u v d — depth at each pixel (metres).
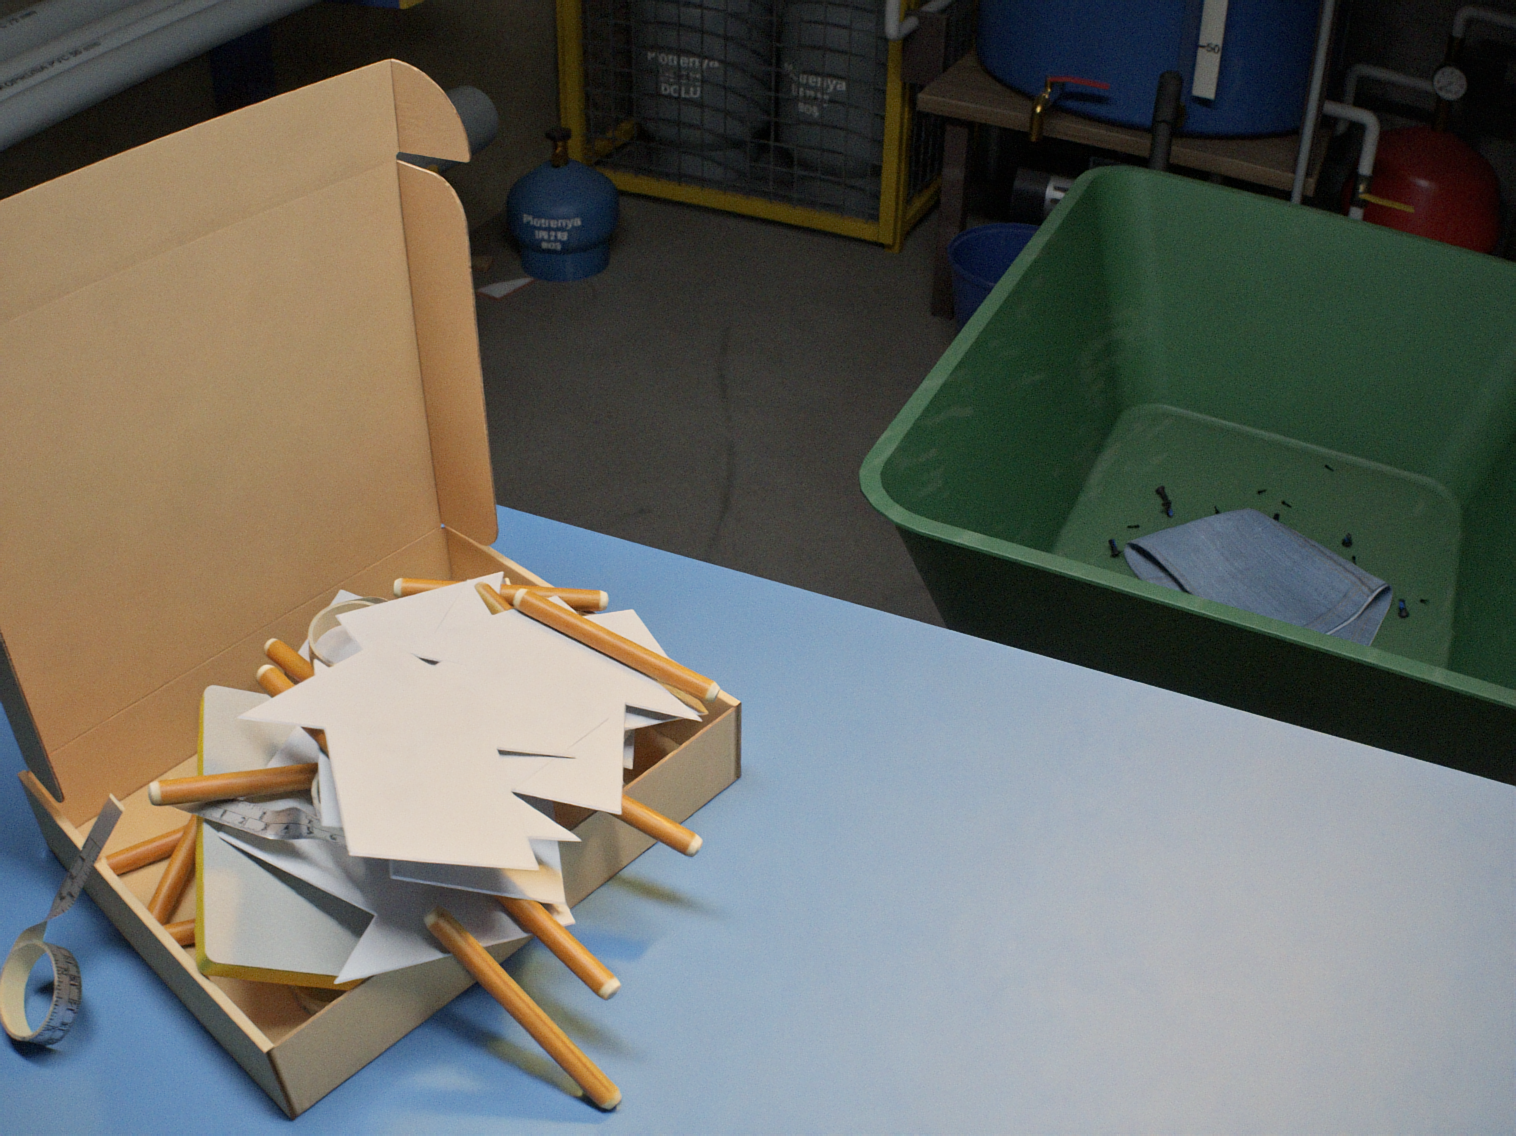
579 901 0.617
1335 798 0.668
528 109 2.939
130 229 0.542
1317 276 1.560
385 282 0.656
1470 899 0.615
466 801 0.532
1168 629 1.035
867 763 0.687
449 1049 0.556
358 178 0.619
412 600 0.650
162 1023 0.557
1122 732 0.705
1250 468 1.576
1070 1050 0.559
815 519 2.116
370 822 0.500
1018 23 2.271
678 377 2.427
